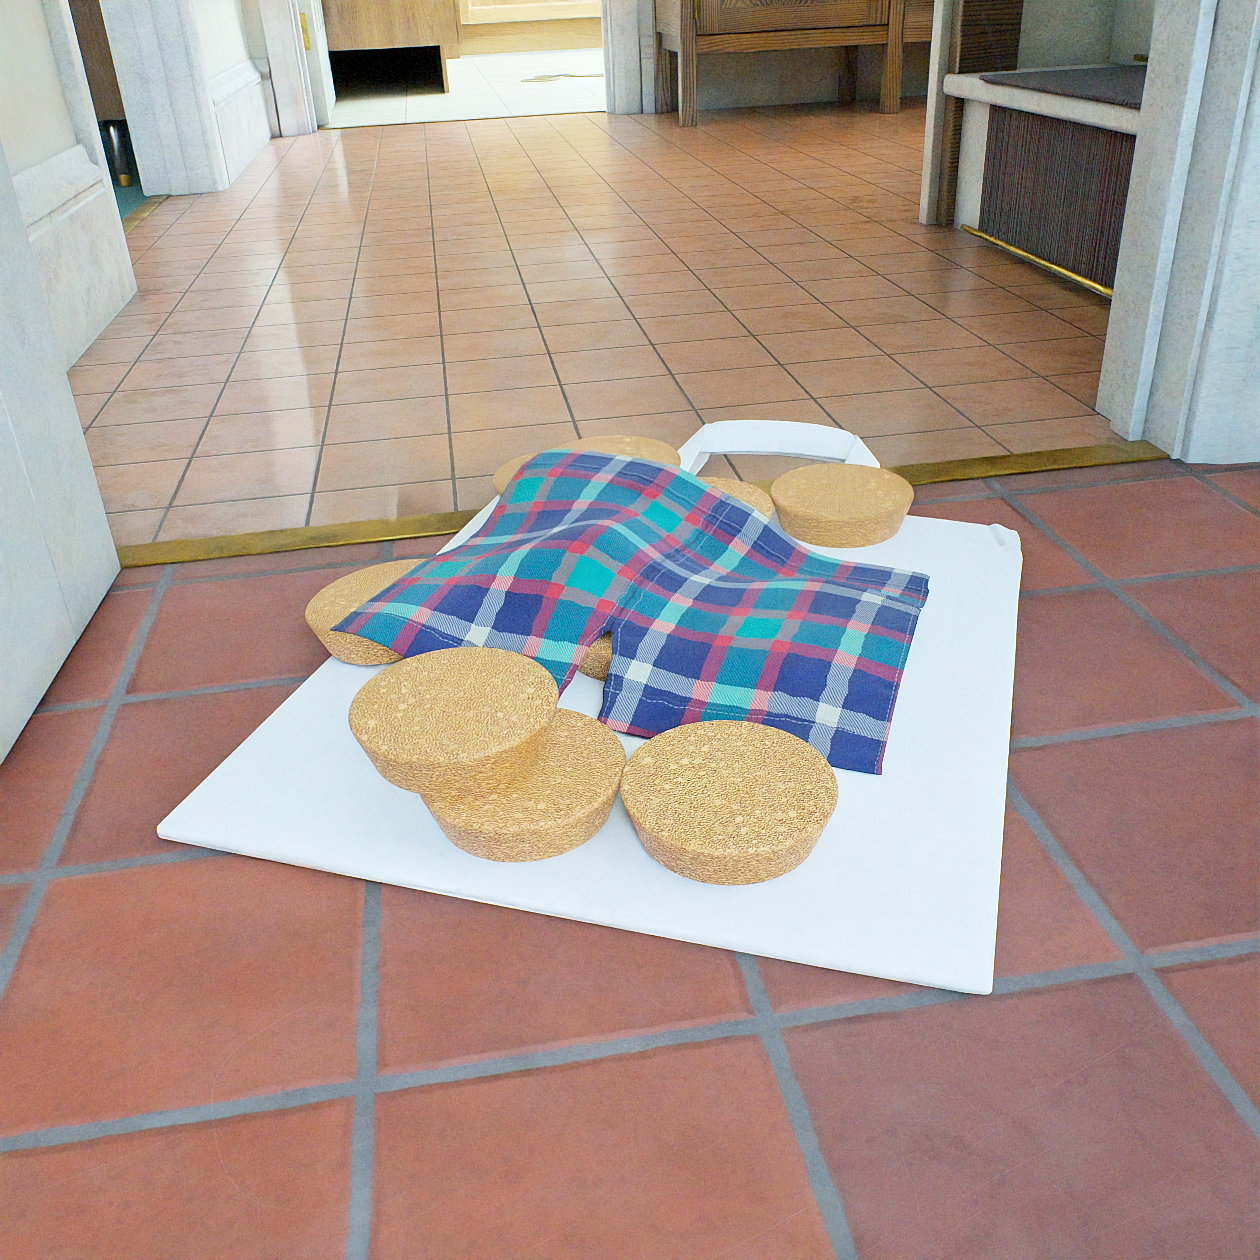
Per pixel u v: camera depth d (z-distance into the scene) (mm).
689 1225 378
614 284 1508
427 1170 399
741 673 603
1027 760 586
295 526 879
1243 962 464
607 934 493
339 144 2941
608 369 1189
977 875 504
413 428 1059
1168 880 507
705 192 2087
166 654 718
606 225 1858
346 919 508
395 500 914
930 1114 410
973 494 876
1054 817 547
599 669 633
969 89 1580
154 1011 467
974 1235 371
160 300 1541
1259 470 892
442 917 506
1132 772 574
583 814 505
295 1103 425
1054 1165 391
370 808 558
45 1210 392
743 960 477
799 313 1345
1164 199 870
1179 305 886
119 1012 467
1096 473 901
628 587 653
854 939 474
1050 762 584
